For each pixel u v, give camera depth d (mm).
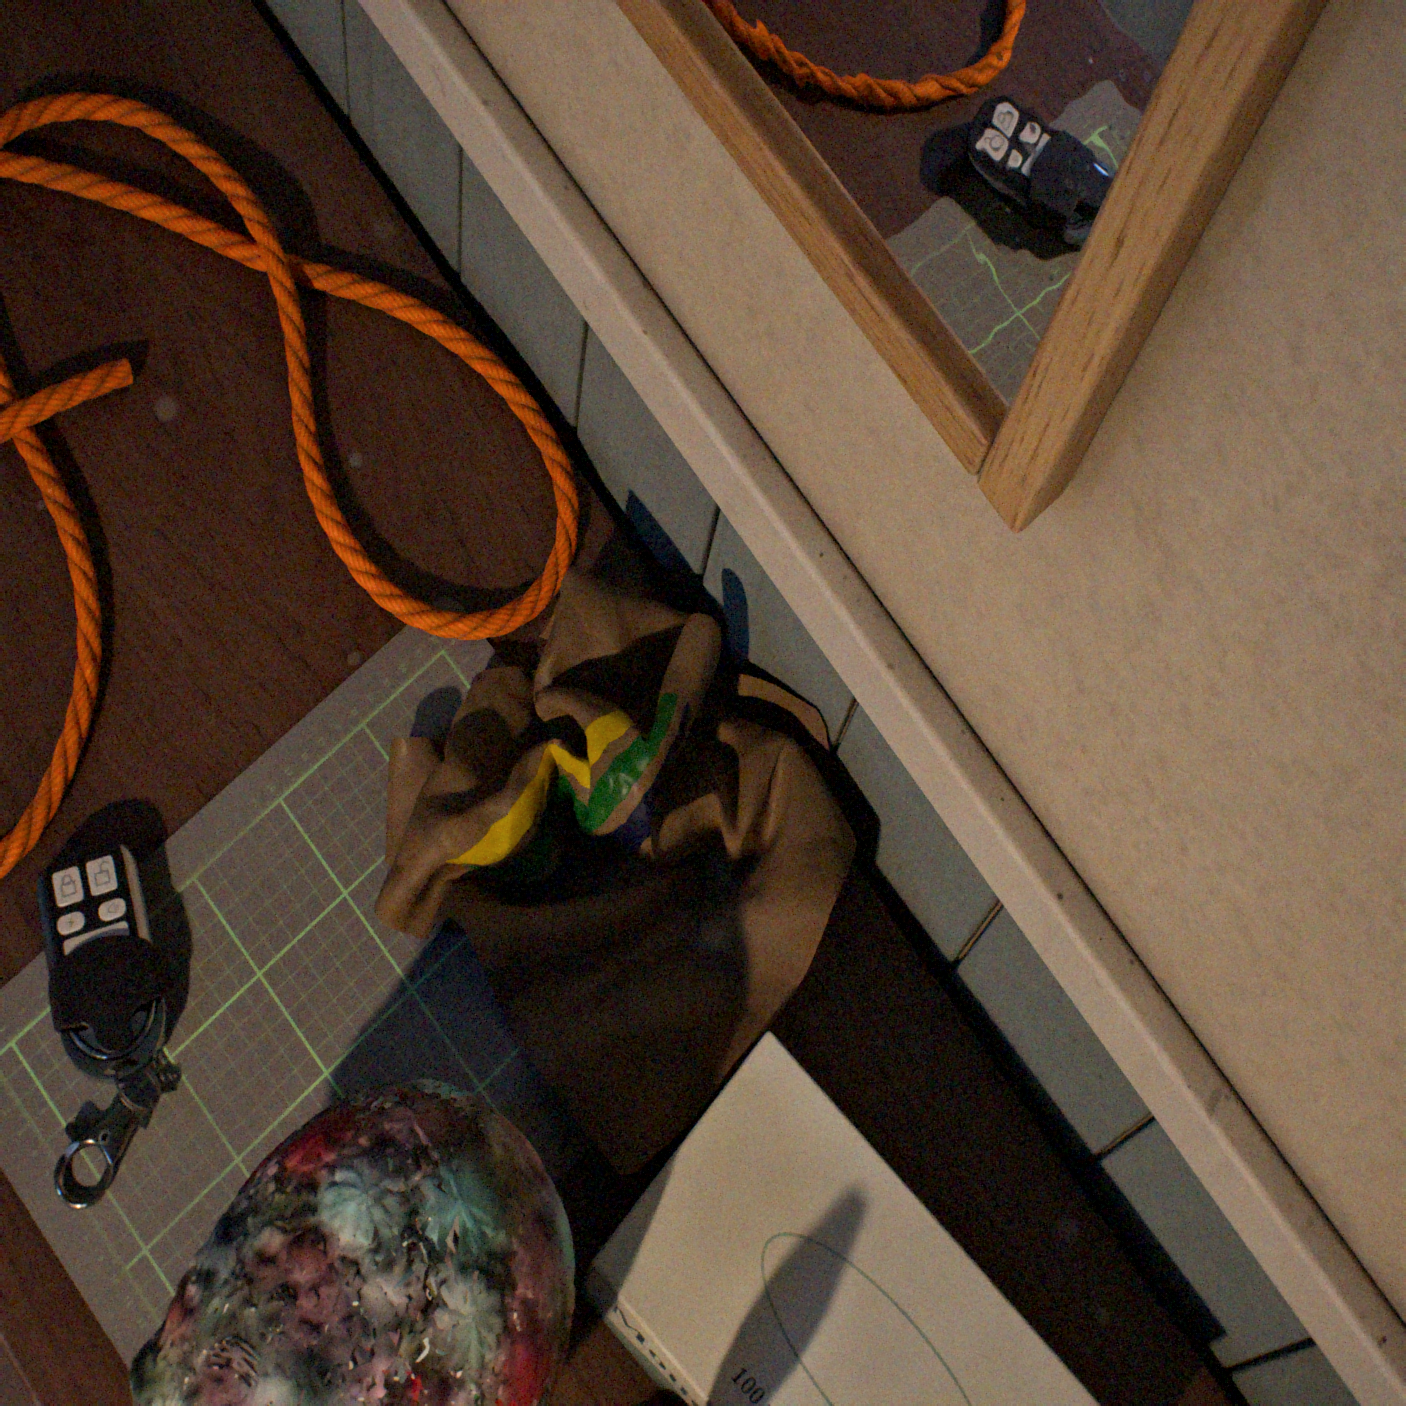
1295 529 572
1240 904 700
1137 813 729
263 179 1023
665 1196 815
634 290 849
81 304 987
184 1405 686
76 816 905
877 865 948
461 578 967
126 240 1002
